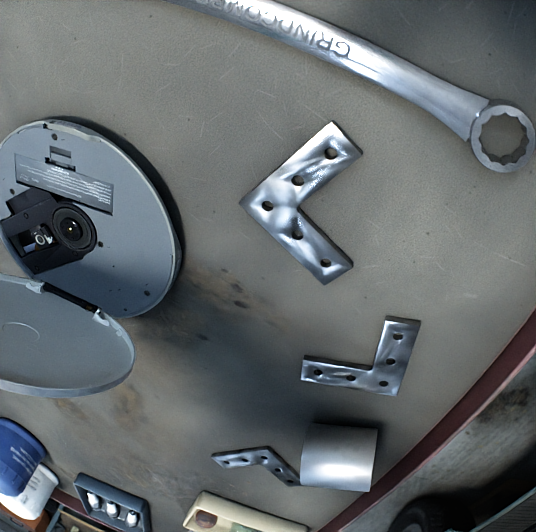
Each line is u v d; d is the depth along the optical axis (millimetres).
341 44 159
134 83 197
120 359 241
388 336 237
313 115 185
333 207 208
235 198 219
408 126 176
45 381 189
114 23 181
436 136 175
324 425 292
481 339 228
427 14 147
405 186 192
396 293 226
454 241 200
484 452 1542
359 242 215
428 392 261
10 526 6368
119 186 219
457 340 233
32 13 184
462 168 180
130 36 183
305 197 204
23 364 194
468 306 218
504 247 194
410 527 1769
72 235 245
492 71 152
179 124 204
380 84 165
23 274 300
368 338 248
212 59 182
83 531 3048
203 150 208
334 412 294
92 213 234
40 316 252
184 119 202
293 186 202
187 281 258
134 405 356
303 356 270
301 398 294
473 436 1499
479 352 233
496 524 1247
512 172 173
